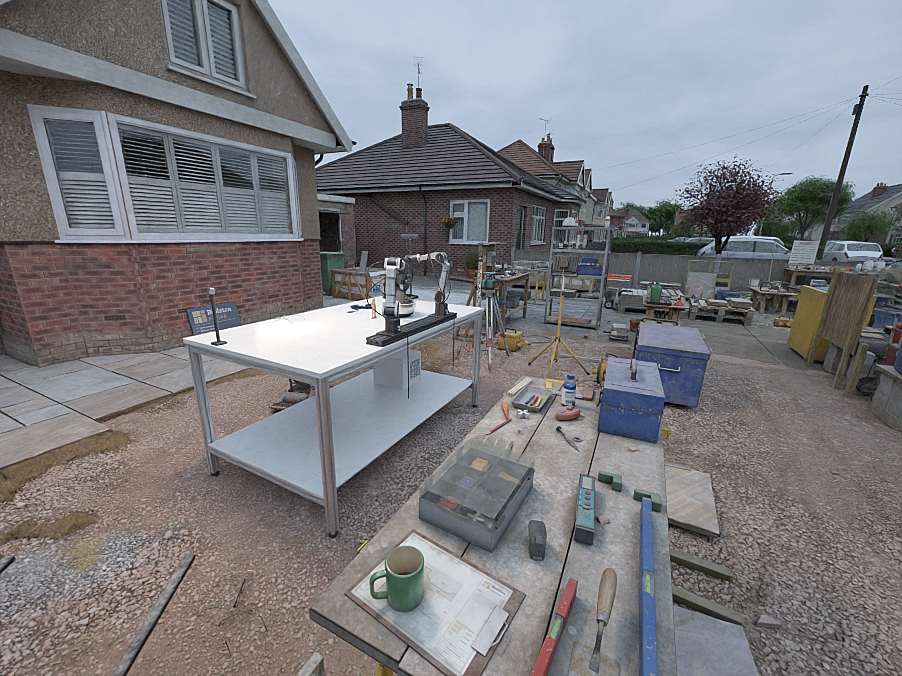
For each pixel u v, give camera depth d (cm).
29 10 339.4
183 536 199.4
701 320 732.2
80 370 410.7
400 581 76.0
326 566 182.2
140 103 422.9
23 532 195.7
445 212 1314.5
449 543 96.5
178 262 481.8
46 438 277.3
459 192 1274.5
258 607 162.2
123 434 289.7
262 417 325.1
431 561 90.7
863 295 383.3
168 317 480.3
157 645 146.8
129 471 251.0
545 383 200.9
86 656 142.5
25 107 377.9
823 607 167.0
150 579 174.0
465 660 69.8
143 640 99.0
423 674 67.8
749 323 691.8
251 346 209.7
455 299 914.2
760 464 271.4
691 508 213.7
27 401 335.5
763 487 246.1
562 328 651.2
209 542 195.6
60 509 216.5
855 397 387.9
